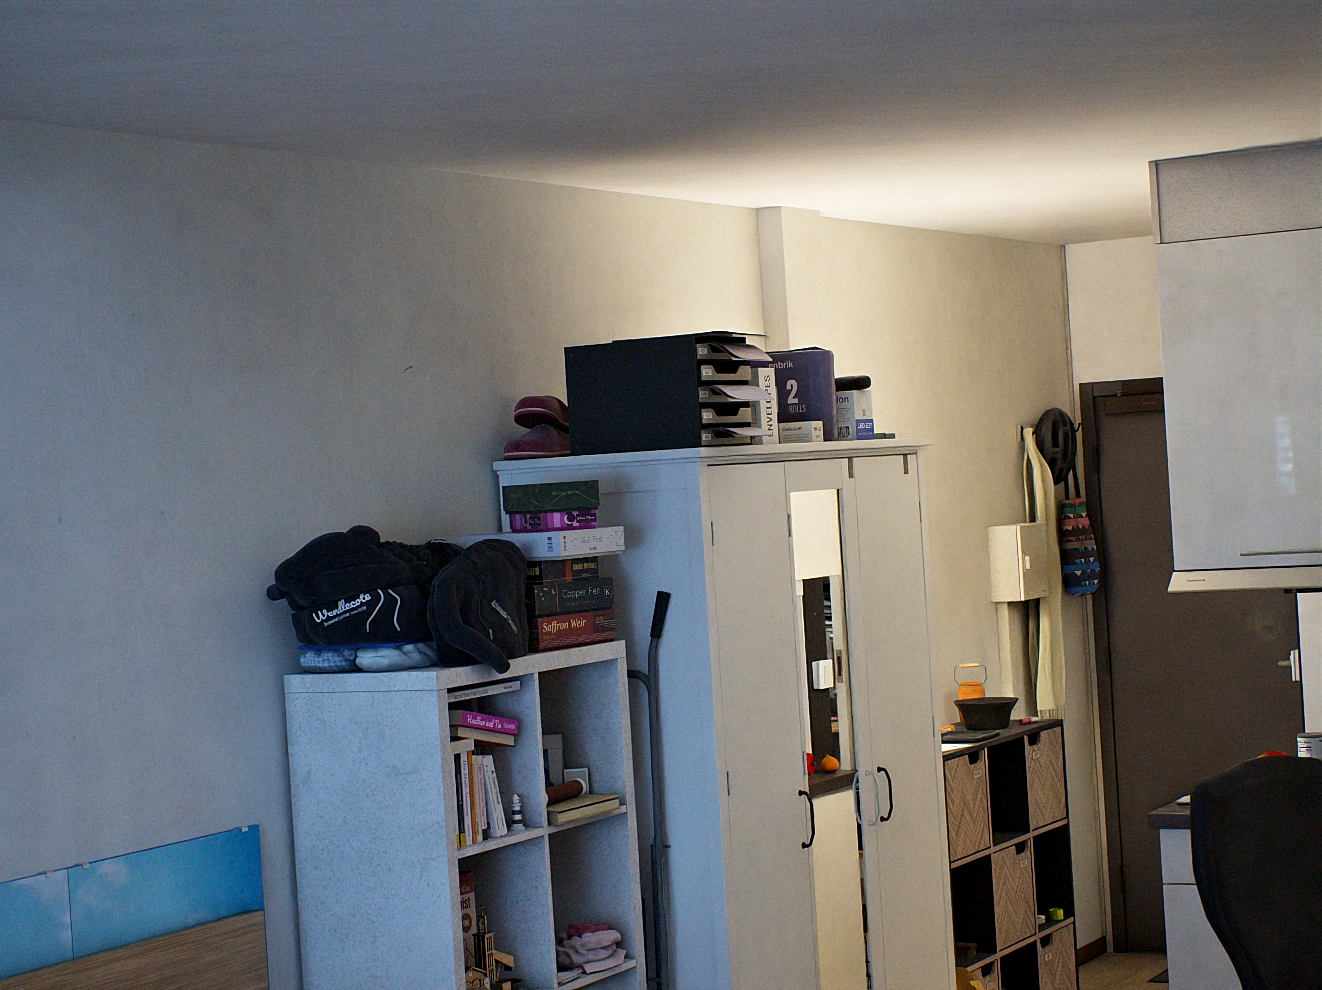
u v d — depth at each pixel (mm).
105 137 5330
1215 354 7059
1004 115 5982
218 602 5563
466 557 5730
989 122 6091
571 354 6363
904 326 8615
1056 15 4653
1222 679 9620
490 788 5727
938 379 8829
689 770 6260
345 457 5971
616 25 4472
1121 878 9817
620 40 4628
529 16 4334
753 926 6333
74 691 5174
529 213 6688
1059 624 9409
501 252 6567
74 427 5211
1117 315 9762
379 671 5621
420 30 4402
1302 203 6943
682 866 6280
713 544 6247
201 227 5575
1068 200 8115
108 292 5315
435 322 6305
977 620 9012
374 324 6092
